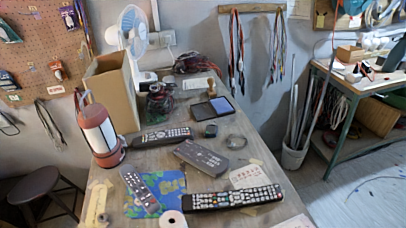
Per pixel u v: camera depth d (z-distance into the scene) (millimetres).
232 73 1287
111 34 864
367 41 1351
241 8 1116
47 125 1143
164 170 562
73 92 1116
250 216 421
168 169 565
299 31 1288
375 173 1439
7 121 1076
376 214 1184
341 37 1390
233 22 1111
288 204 431
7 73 940
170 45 1114
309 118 1753
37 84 1023
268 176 512
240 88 1382
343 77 1152
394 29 1478
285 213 412
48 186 1094
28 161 1295
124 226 413
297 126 1385
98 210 446
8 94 1010
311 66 1463
